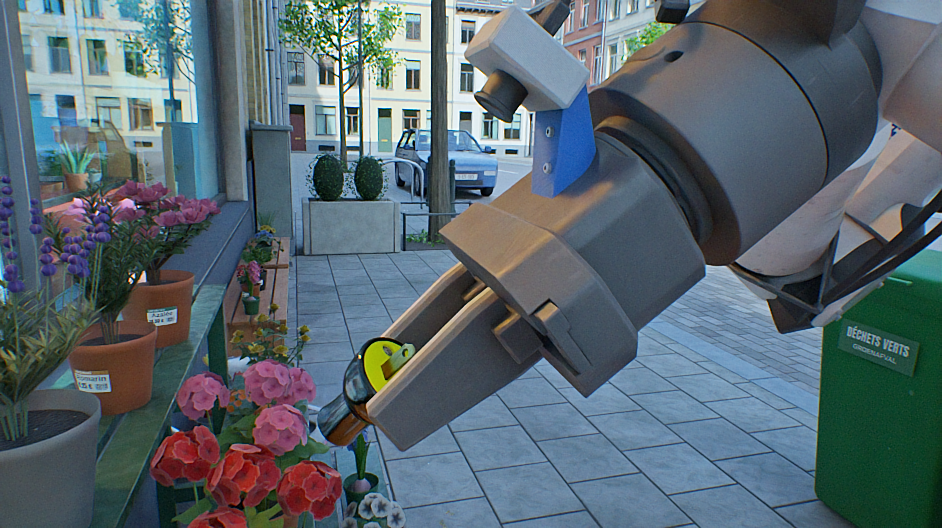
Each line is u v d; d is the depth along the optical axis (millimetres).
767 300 454
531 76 195
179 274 1194
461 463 2219
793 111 195
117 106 3381
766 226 212
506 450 2322
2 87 1280
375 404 199
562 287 172
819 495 2007
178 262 2654
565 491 2057
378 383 211
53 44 2452
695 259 198
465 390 203
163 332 1103
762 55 197
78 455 562
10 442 557
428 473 2147
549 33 210
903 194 413
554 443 2385
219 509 586
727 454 2337
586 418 2614
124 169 3457
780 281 422
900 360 1660
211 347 1542
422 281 5050
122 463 718
